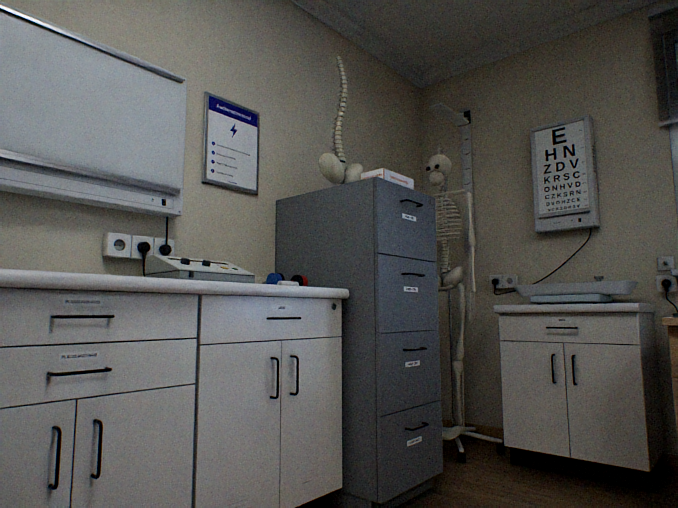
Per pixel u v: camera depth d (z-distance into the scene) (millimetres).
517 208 2873
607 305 2094
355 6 2618
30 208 1478
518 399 2335
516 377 2351
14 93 1397
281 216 2220
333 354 1829
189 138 1931
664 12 2416
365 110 2880
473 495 1985
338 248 1969
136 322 1254
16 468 1028
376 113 2967
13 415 1032
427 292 2091
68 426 1111
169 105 1780
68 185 1489
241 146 2109
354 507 1804
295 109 2416
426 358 2039
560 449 2191
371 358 1809
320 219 2052
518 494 1993
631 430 2017
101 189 1565
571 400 2179
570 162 2616
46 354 1089
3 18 1391
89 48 1573
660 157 2414
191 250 1895
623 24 2581
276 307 1628
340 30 2727
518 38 2897
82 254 1582
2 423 1016
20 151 1396
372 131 2918
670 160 2385
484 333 2939
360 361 1842
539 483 2121
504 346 2404
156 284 1274
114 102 1622
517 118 2923
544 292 2401
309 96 2505
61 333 1116
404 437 1867
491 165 3007
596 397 2114
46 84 1464
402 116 3199
